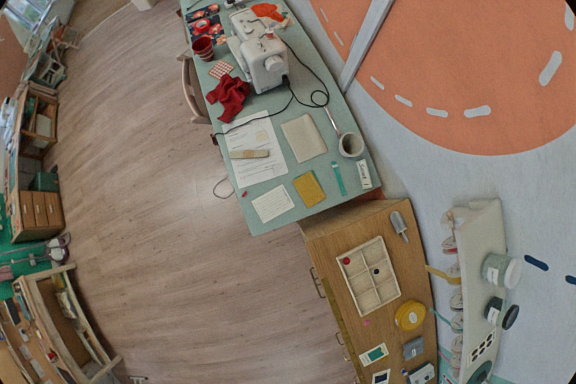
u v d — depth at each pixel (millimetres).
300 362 1637
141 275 1665
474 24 217
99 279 1659
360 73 786
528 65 148
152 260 1671
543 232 214
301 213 950
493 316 289
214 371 1629
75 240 1673
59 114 1732
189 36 986
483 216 346
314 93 970
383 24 491
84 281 1655
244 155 943
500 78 234
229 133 961
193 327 1649
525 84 177
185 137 1710
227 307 1659
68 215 1683
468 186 460
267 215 948
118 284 1659
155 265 1670
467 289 340
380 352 764
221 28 984
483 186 400
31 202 1154
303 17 992
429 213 702
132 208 1688
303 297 1663
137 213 1686
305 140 957
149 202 1690
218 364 1633
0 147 842
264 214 949
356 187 954
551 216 189
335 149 960
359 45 660
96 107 1728
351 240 786
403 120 662
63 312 1307
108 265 1666
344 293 779
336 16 703
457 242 357
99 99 1732
